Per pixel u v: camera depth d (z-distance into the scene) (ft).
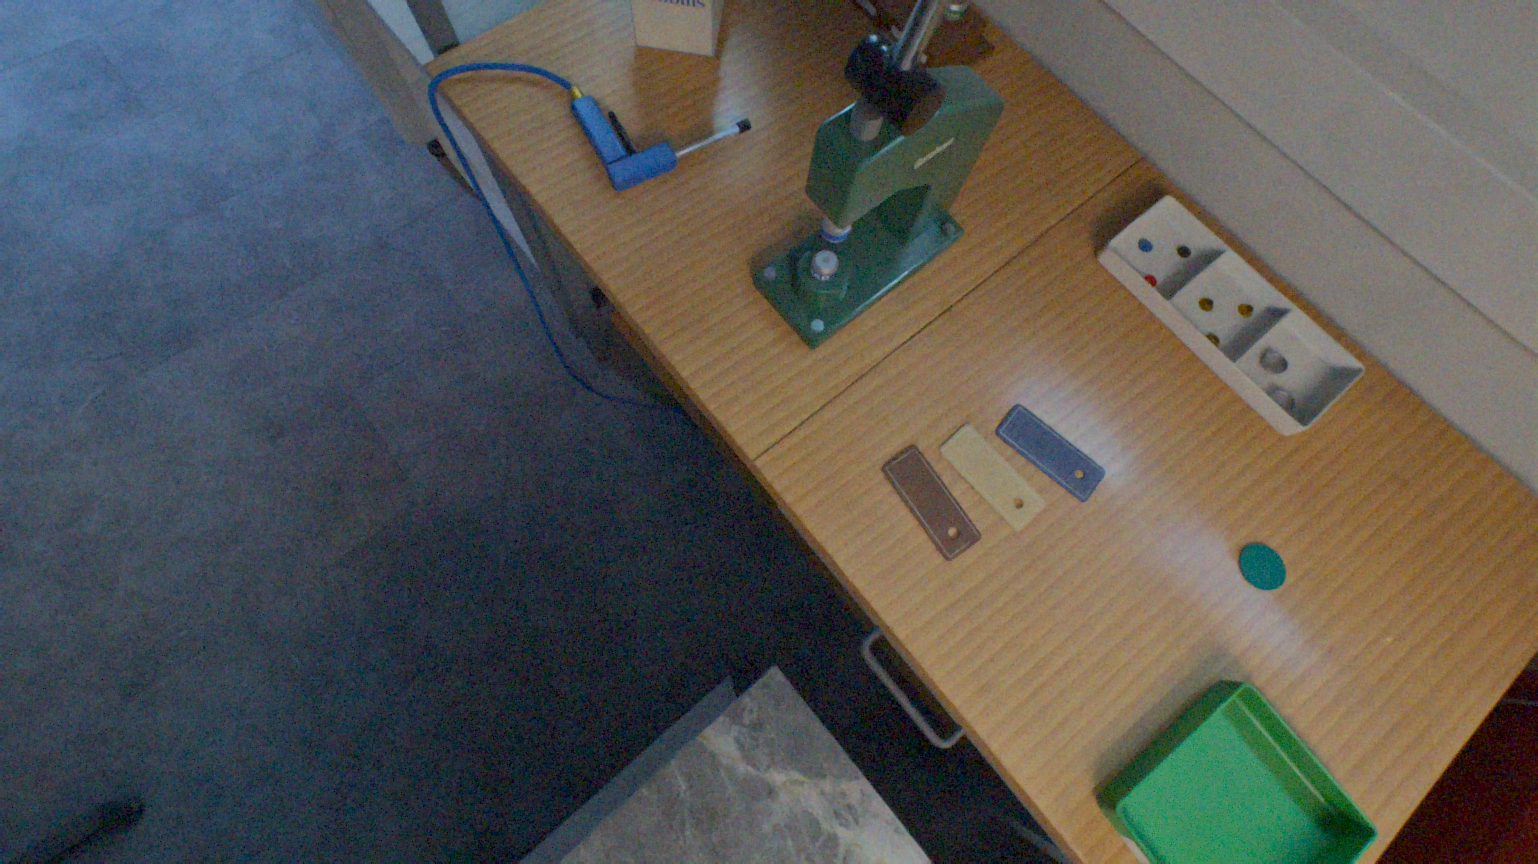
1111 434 2.327
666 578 4.806
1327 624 2.173
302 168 5.634
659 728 4.505
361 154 5.712
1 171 5.446
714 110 2.640
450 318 5.307
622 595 4.751
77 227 5.343
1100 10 2.737
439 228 5.544
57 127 5.599
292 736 4.361
